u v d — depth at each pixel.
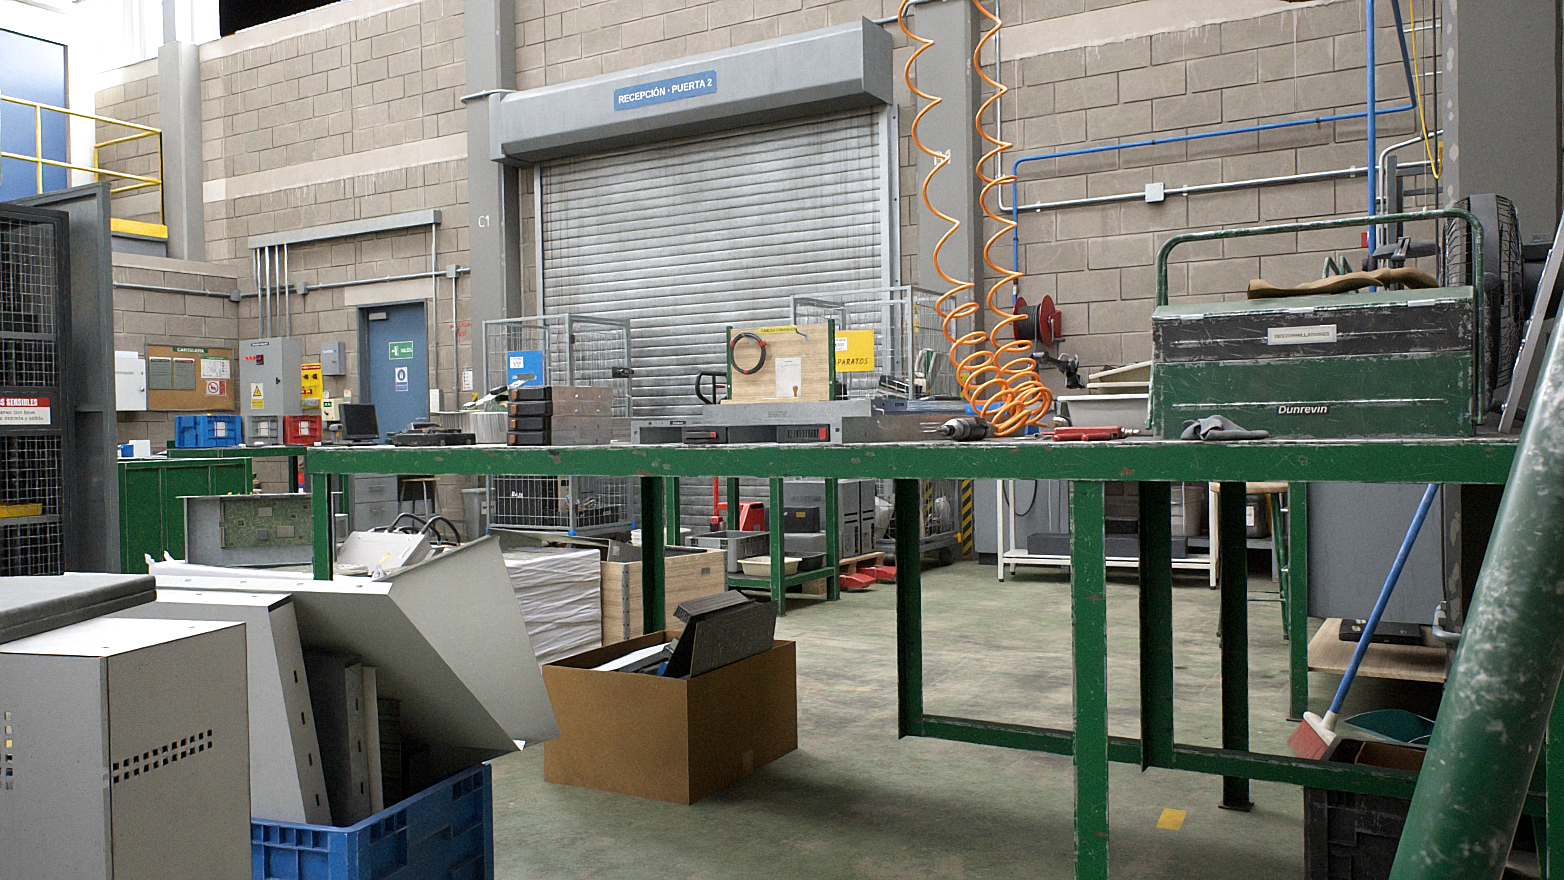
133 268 10.755
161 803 1.039
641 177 9.046
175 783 1.055
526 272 9.747
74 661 0.991
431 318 10.315
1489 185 2.473
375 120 10.613
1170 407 1.790
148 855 1.024
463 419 2.715
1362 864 2.132
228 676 1.122
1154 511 2.237
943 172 7.644
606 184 9.220
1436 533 3.318
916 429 2.075
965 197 7.572
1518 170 2.446
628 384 8.720
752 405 2.979
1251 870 2.331
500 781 3.007
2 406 4.820
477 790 2.155
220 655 1.112
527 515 8.428
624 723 2.872
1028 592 6.150
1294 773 2.127
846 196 8.163
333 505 3.782
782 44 7.945
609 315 9.234
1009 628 5.094
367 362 10.846
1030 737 2.375
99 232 4.990
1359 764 2.209
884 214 7.997
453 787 2.096
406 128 10.415
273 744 1.845
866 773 3.021
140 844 1.015
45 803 1.001
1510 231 2.259
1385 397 1.638
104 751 0.979
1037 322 7.257
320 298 11.042
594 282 9.303
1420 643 3.769
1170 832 2.553
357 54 10.707
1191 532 6.709
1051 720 3.522
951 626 5.169
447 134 10.163
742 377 6.245
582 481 8.762
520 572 3.580
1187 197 7.089
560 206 9.458
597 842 2.553
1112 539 6.372
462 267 10.101
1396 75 6.508
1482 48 2.474
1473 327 1.627
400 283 10.493
